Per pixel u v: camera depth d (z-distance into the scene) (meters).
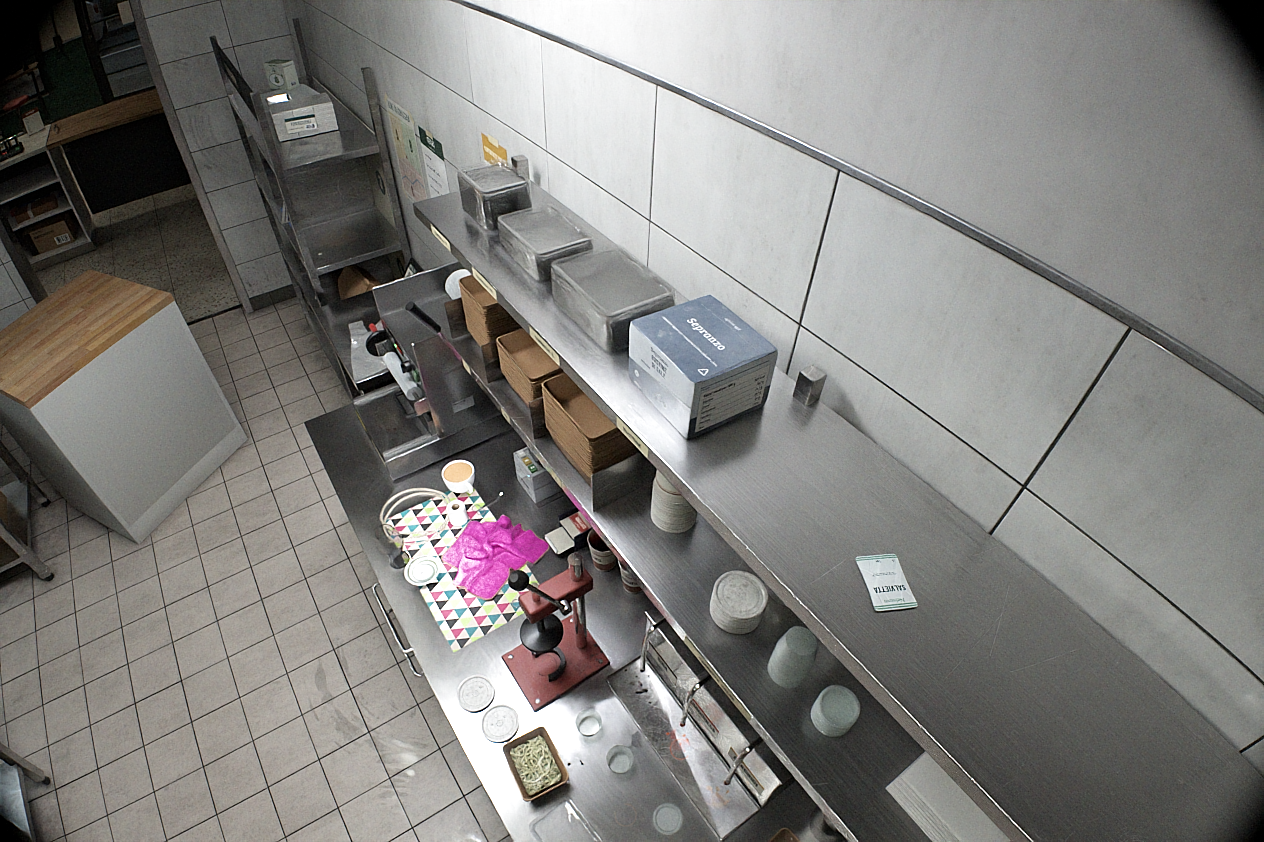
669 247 1.189
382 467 2.006
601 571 1.767
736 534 0.795
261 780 2.138
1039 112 0.580
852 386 0.949
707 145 0.991
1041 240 0.634
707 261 1.116
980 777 0.596
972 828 0.809
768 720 0.978
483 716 1.474
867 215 0.803
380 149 2.435
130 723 2.229
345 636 2.550
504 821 1.324
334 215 2.880
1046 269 0.637
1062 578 0.770
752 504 0.829
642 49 1.022
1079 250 0.605
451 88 1.723
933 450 0.870
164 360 2.683
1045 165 0.598
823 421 0.942
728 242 1.047
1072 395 0.670
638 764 1.419
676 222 1.141
